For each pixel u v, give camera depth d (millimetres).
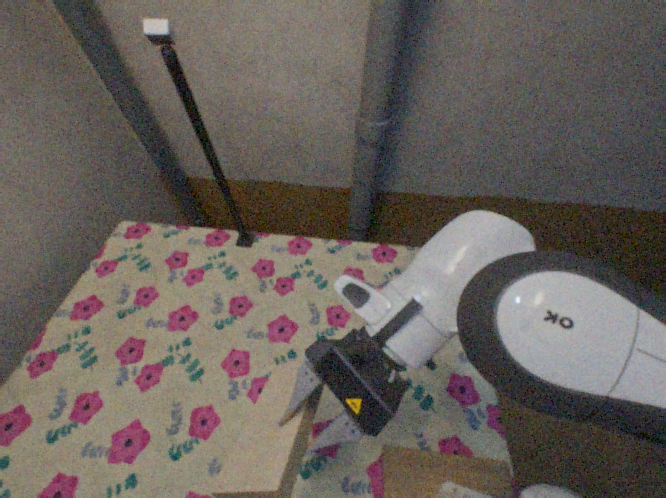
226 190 775
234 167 1314
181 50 918
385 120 907
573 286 150
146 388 713
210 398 701
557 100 936
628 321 138
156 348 771
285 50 886
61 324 808
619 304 143
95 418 673
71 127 949
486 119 1011
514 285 164
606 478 1287
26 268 848
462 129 1052
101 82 1032
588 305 144
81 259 1025
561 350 142
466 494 584
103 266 924
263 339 788
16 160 799
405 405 696
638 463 1321
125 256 948
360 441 652
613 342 137
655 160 1083
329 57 890
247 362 752
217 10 818
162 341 782
